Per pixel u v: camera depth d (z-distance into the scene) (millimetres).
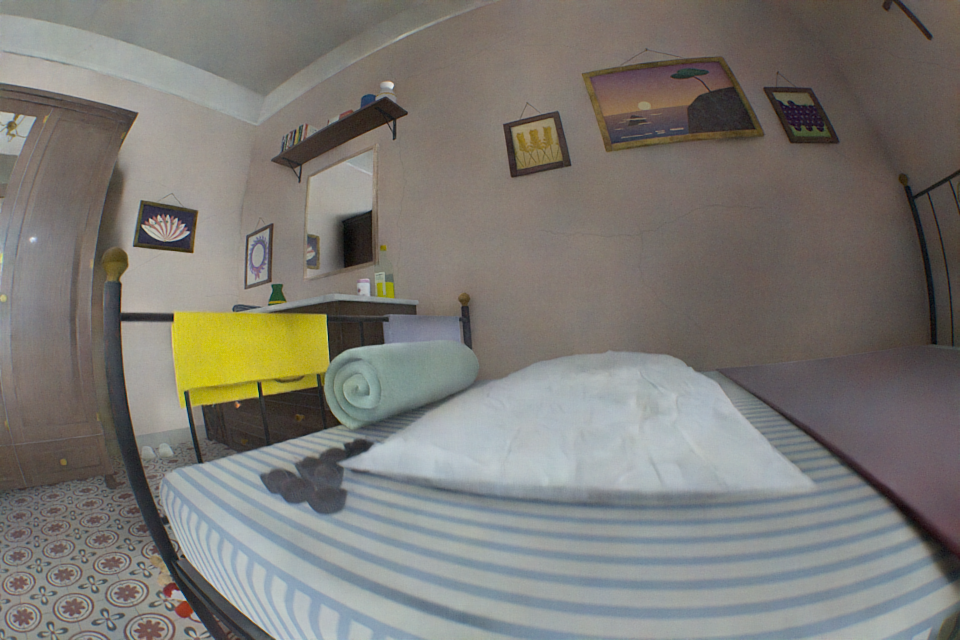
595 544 227
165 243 1817
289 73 2237
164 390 1757
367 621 155
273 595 184
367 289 1578
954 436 120
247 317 579
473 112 1490
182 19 1157
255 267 2243
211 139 2066
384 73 1771
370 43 1863
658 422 280
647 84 1116
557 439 303
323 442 559
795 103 824
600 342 1254
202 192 2067
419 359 709
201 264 2097
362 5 1617
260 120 2400
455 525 283
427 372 708
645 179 1167
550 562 211
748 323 1010
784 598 99
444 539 258
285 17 1551
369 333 1290
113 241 1463
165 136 1693
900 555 64
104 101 1141
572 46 1257
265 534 244
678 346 1127
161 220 1774
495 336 1439
